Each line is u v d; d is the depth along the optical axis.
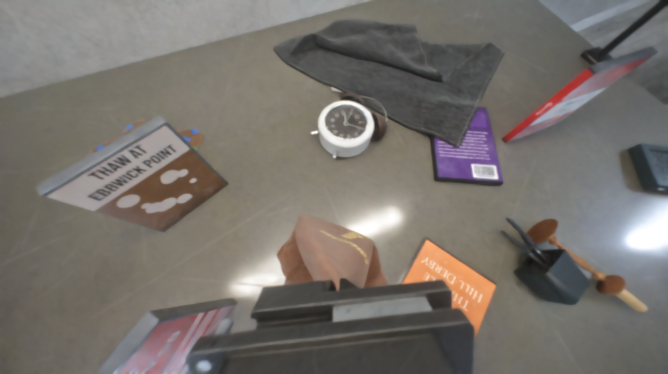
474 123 0.515
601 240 0.444
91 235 0.402
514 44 0.642
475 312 0.373
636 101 0.584
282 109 0.521
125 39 0.654
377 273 0.369
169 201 0.367
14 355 0.336
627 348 0.378
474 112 0.519
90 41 0.622
